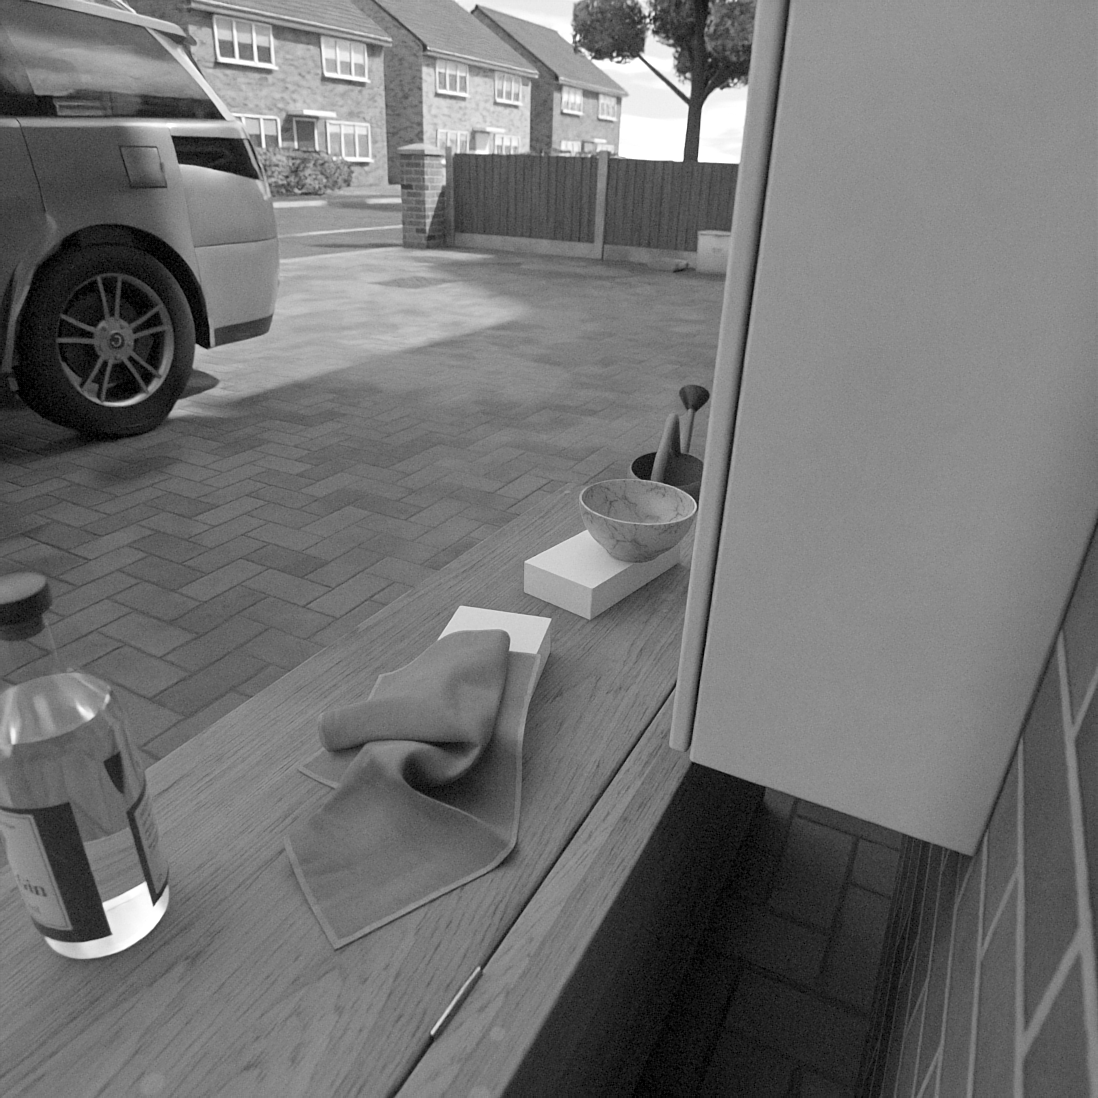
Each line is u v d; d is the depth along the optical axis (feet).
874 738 1.722
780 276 1.460
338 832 1.893
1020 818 1.383
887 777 1.742
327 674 2.487
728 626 1.786
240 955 1.594
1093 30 1.124
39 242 7.673
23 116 7.502
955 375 1.387
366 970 1.578
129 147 8.597
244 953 1.599
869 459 1.509
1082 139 1.180
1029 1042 0.966
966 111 1.235
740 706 1.850
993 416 1.382
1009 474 1.405
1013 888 1.289
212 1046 1.422
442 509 7.530
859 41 1.265
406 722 2.008
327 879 1.763
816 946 3.397
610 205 27.418
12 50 7.453
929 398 1.420
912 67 1.246
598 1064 2.034
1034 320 1.300
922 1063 1.654
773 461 1.597
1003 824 1.518
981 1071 1.155
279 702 2.350
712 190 25.710
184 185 9.049
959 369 1.380
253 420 9.828
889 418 1.465
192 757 2.119
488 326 15.906
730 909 3.562
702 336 15.791
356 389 11.283
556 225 28.590
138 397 9.229
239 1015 1.479
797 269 1.442
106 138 8.170
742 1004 3.145
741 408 1.588
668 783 2.102
